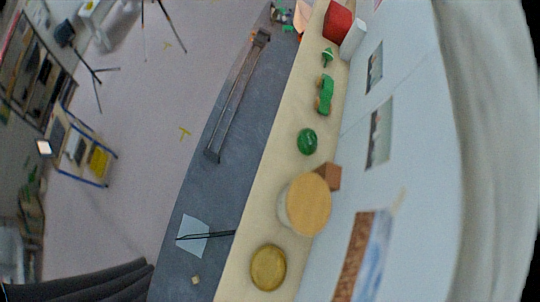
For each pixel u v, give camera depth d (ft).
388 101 1.163
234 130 3.618
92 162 4.760
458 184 0.410
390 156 0.988
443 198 0.483
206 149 3.251
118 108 6.138
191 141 6.290
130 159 5.805
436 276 0.388
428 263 0.457
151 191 5.701
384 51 1.380
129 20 7.202
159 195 5.720
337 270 1.151
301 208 1.284
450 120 0.517
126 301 2.694
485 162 0.219
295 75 2.064
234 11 7.877
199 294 2.850
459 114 0.456
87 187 5.186
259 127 3.696
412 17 0.941
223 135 3.379
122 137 5.922
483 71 0.215
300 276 1.594
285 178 1.788
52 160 2.589
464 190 0.365
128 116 6.138
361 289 0.820
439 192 0.517
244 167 3.486
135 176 5.709
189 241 3.049
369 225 0.990
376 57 1.531
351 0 2.648
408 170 0.783
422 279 0.456
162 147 6.094
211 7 7.803
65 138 2.828
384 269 0.715
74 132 3.950
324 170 1.468
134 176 5.702
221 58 7.180
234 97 3.772
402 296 0.525
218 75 6.987
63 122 2.892
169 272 2.854
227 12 7.817
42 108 3.745
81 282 1.839
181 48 7.087
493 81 0.165
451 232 0.387
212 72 6.987
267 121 3.746
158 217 5.550
